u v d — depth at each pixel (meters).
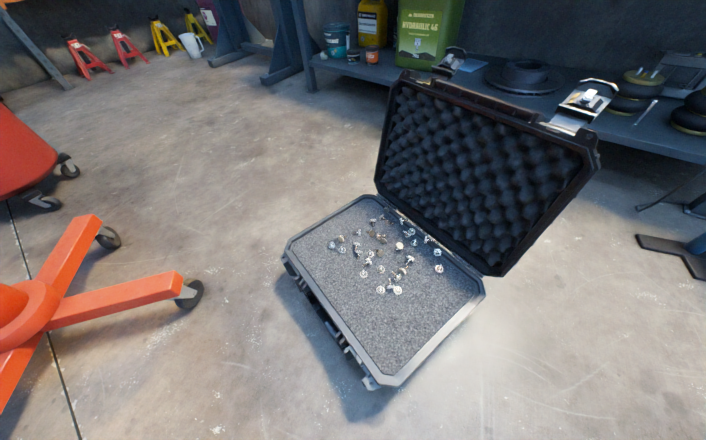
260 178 1.164
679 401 0.552
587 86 0.439
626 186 0.984
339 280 0.642
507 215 0.524
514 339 0.654
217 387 0.625
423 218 0.729
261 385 0.622
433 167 0.636
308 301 0.757
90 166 1.322
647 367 0.596
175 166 1.272
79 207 1.110
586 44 1.238
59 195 1.176
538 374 0.601
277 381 0.625
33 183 1.043
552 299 0.715
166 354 0.684
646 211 0.898
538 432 0.533
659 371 0.589
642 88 0.875
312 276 0.654
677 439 0.513
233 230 0.964
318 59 1.619
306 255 0.698
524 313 0.695
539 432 0.533
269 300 0.767
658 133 0.870
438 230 0.700
